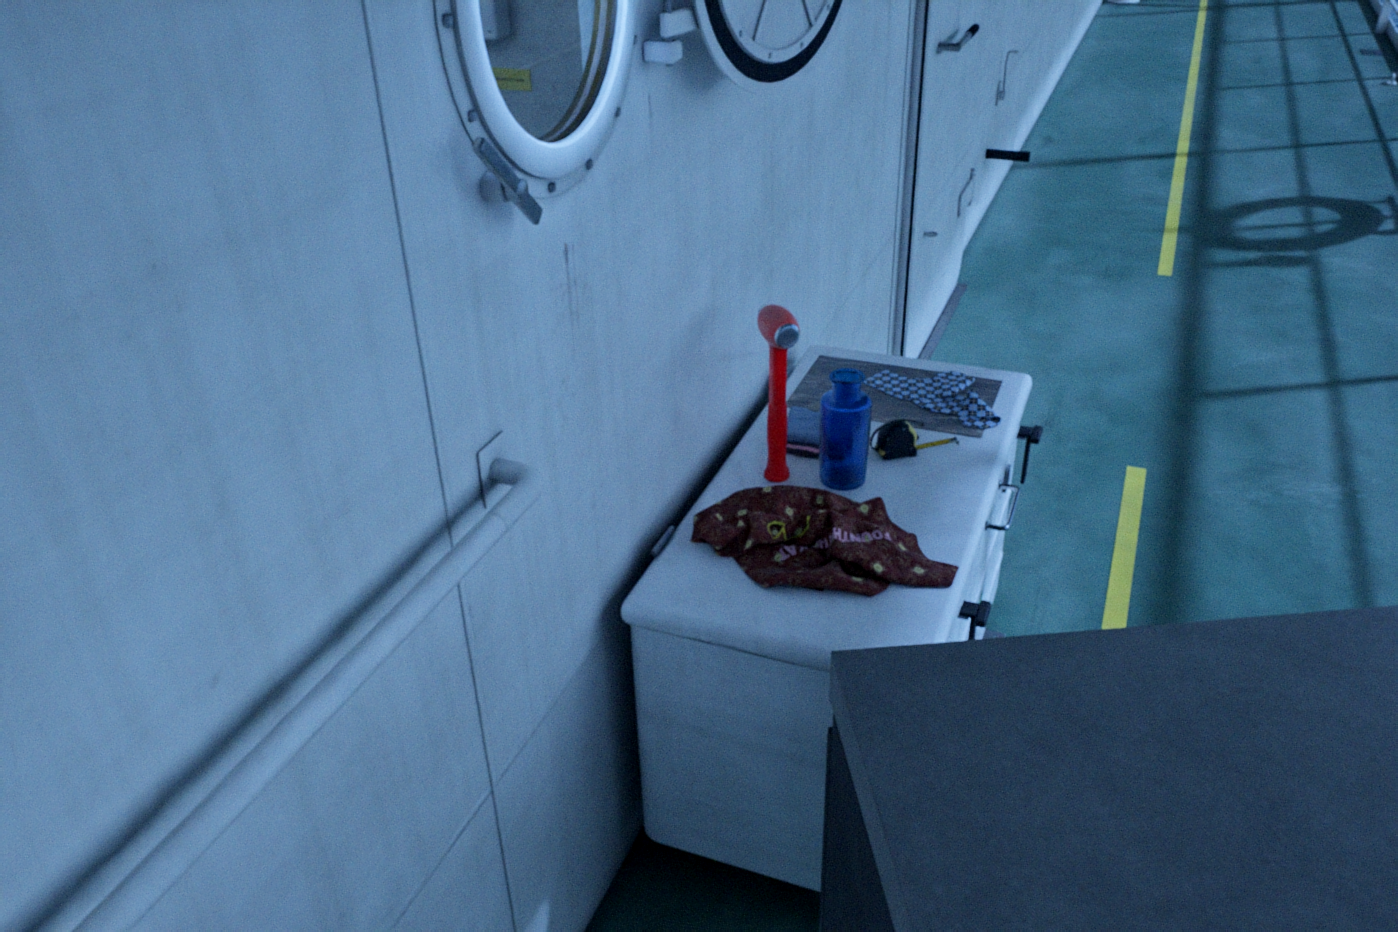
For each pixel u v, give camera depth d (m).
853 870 1.163
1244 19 8.684
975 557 2.045
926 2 3.114
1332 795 1.018
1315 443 3.323
